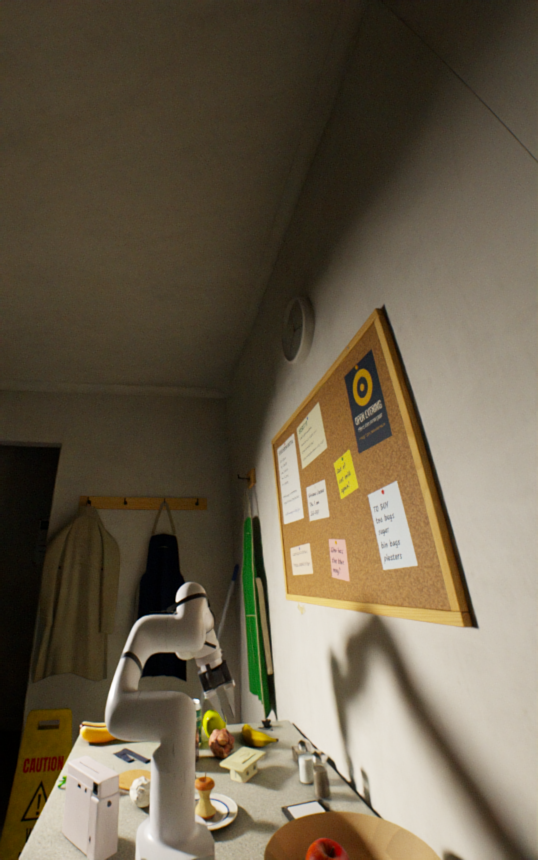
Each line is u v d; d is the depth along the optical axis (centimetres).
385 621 73.1
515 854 39.9
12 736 260.1
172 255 169.3
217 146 124.6
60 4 88.0
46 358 244.9
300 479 124.4
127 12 90.4
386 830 53.7
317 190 120.4
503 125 49.2
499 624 47.0
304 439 122.6
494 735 45.4
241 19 92.4
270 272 174.0
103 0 87.9
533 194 45.0
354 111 94.5
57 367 255.6
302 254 133.9
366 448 83.9
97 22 92.0
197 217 151.1
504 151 49.2
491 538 49.8
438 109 62.7
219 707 91.7
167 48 98.2
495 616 47.7
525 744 41.0
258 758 85.5
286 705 124.6
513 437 47.6
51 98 108.6
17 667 293.1
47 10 89.0
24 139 119.4
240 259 172.3
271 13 91.2
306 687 109.1
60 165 128.6
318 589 104.1
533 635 42.0
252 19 92.4
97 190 138.5
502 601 46.9
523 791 40.3
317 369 117.6
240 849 59.3
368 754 73.7
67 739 154.6
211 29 94.4
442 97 61.5
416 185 69.6
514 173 47.7
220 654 97.6
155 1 88.5
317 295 119.3
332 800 72.2
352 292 96.0
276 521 151.1
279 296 161.0
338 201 104.7
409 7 69.8
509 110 48.1
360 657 81.0
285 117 115.8
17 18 90.0
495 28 49.6
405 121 72.6
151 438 267.5
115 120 115.7
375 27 83.0
